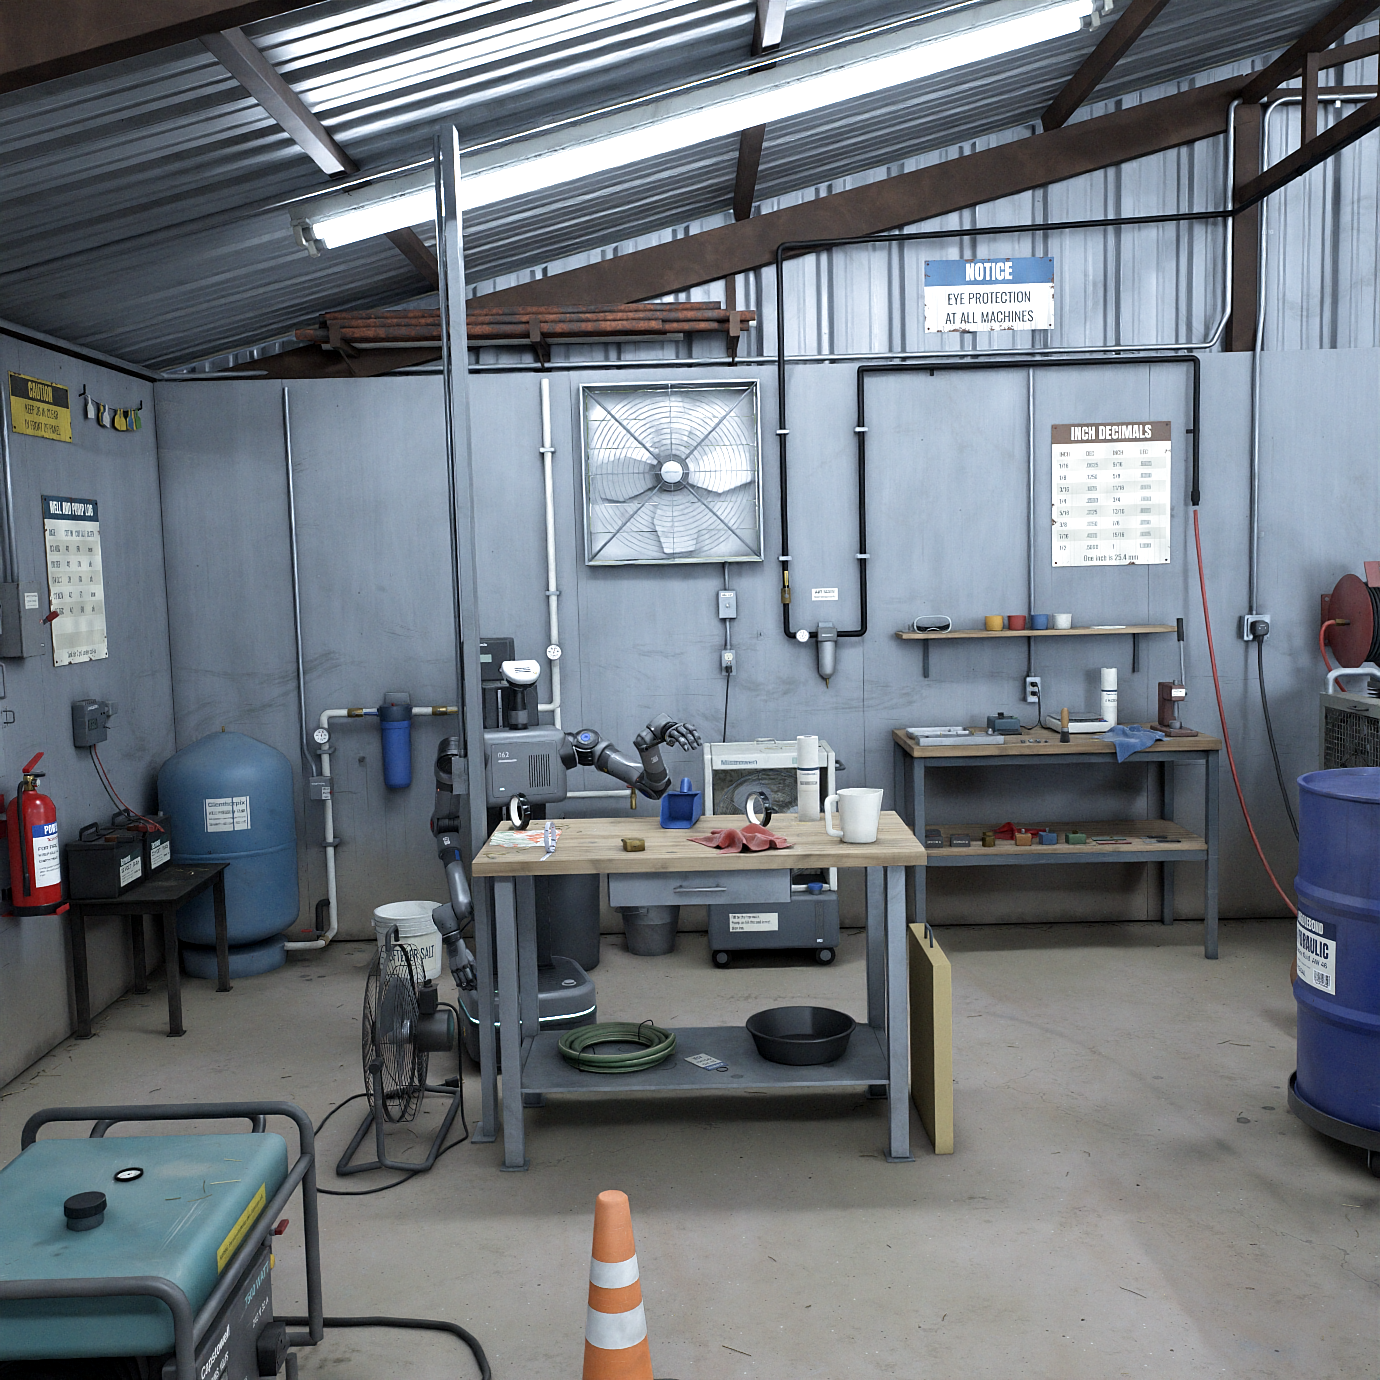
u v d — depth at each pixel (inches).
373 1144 162.16
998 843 228.60
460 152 159.86
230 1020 208.01
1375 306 241.80
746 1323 122.43
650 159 199.25
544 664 244.09
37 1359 86.41
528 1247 136.92
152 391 239.61
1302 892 151.36
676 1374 115.17
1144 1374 113.65
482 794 159.56
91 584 212.59
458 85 151.96
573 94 164.94
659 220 235.83
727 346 241.57
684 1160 155.47
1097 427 239.67
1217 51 230.93
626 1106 171.13
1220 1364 114.81
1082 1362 115.47
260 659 244.22
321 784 238.82
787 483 241.00
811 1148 157.70
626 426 244.57
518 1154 154.28
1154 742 220.75
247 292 211.58
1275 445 240.06
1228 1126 160.96
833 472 240.79
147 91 132.40
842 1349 118.11
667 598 242.91
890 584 242.51
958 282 241.52
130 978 223.87
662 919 233.73
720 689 244.34
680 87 158.81
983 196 236.98
